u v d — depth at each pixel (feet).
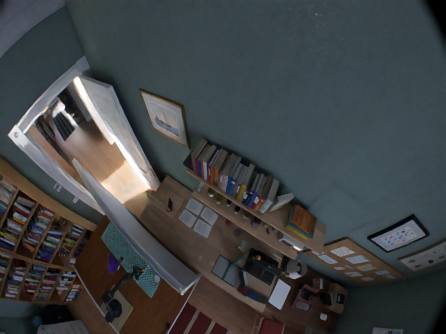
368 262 2.657
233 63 1.838
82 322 5.181
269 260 4.827
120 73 3.436
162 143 5.055
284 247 4.001
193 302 6.708
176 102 3.081
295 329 5.745
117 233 5.633
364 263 2.803
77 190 5.592
